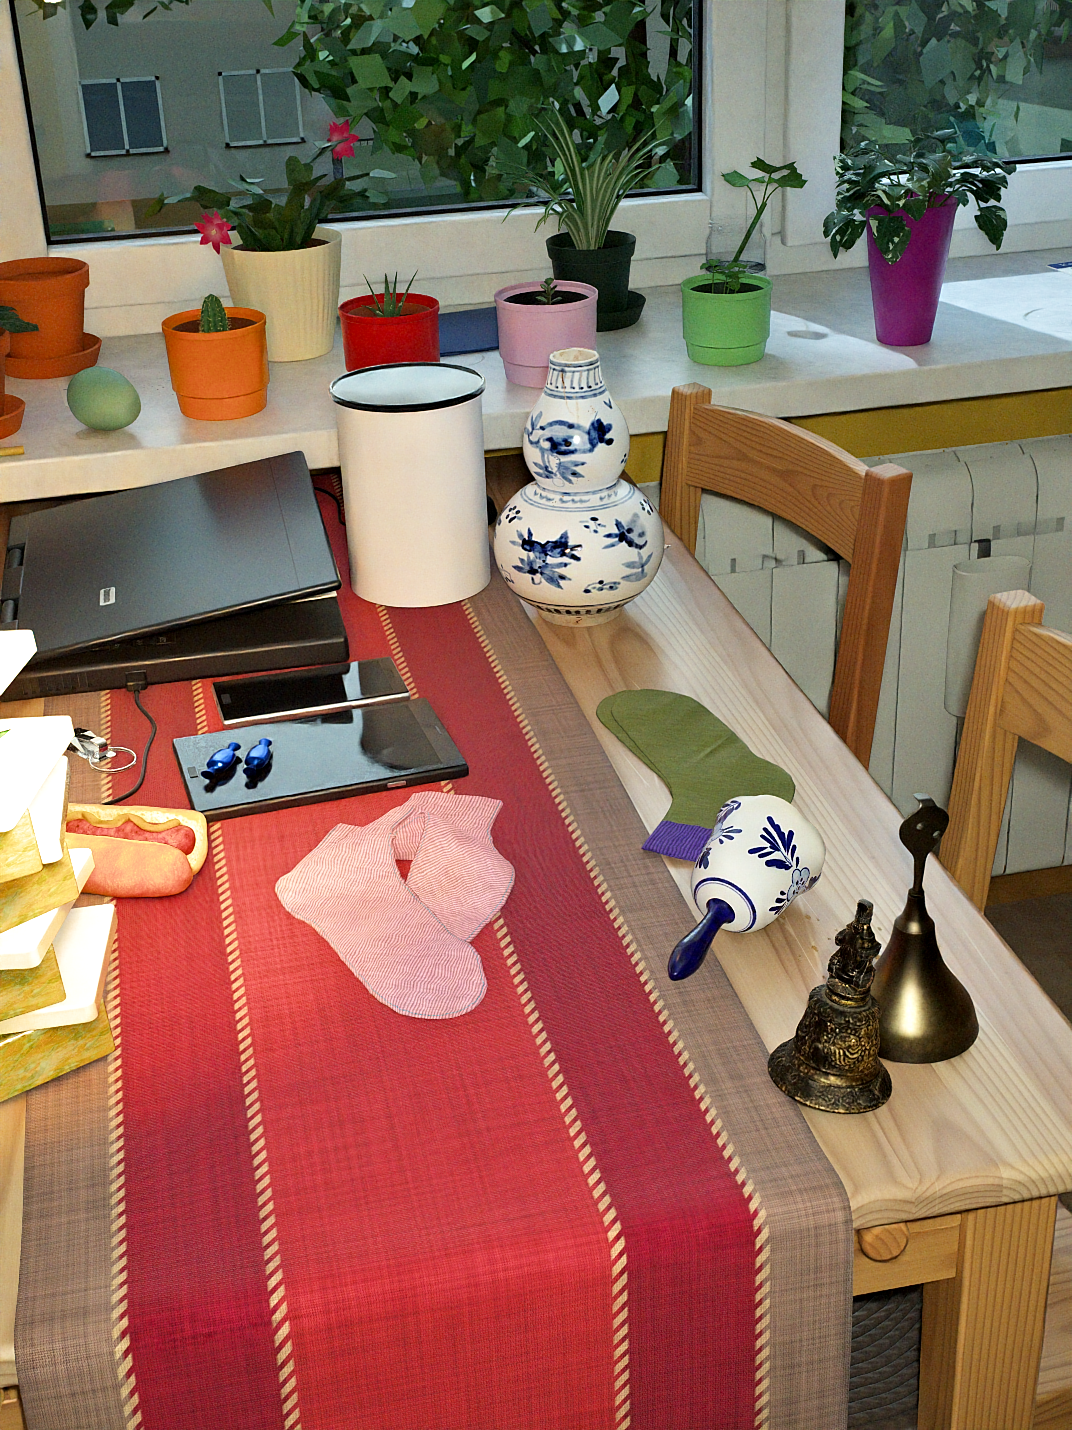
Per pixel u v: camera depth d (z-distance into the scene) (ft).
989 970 3.596
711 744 4.439
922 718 7.443
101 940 3.451
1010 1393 3.478
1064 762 7.698
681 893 3.867
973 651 7.204
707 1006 3.509
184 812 3.931
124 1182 3.124
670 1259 2.982
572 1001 3.543
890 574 5.268
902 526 5.222
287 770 4.339
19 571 5.264
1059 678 4.213
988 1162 3.104
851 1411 3.840
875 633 5.324
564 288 6.366
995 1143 3.146
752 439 5.718
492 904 3.830
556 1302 2.966
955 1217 3.294
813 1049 3.210
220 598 4.846
